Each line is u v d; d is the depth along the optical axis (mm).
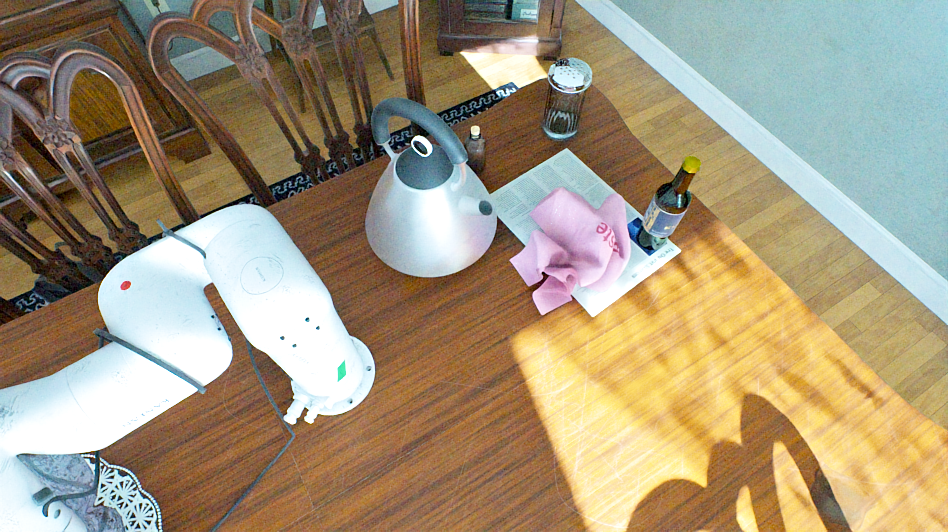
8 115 860
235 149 1046
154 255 527
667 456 725
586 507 694
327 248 900
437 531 681
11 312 1040
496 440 738
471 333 819
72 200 1936
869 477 708
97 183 980
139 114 919
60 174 1798
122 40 1578
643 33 2223
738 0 1788
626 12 2270
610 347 805
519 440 738
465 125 1041
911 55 1417
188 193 1946
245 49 966
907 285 1711
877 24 1454
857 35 1512
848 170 1724
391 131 2091
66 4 1467
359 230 918
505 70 2264
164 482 714
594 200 945
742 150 2024
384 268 879
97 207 1008
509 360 797
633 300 845
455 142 677
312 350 589
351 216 933
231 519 690
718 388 772
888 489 700
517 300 847
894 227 1675
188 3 2031
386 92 2203
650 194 951
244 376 788
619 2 2279
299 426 750
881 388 769
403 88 2214
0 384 785
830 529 677
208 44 925
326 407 748
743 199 1907
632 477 712
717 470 715
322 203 948
